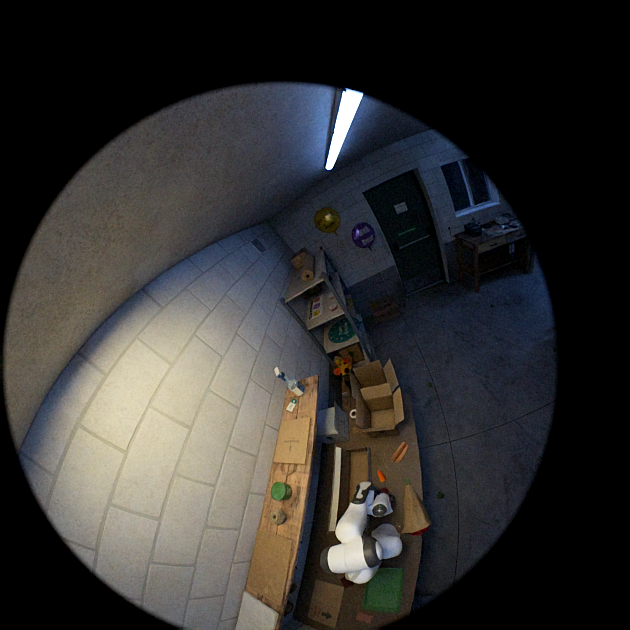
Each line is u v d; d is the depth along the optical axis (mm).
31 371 133
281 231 2229
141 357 536
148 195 201
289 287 1687
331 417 1206
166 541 343
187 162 192
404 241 1973
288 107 139
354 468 1042
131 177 123
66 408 267
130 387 475
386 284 2510
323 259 1574
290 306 1675
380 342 2585
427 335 1991
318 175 1134
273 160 427
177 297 729
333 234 2115
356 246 2171
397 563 437
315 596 492
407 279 2458
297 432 889
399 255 2187
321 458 1272
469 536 457
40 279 87
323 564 318
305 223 2068
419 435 1443
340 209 1788
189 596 246
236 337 981
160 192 223
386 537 441
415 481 711
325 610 381
